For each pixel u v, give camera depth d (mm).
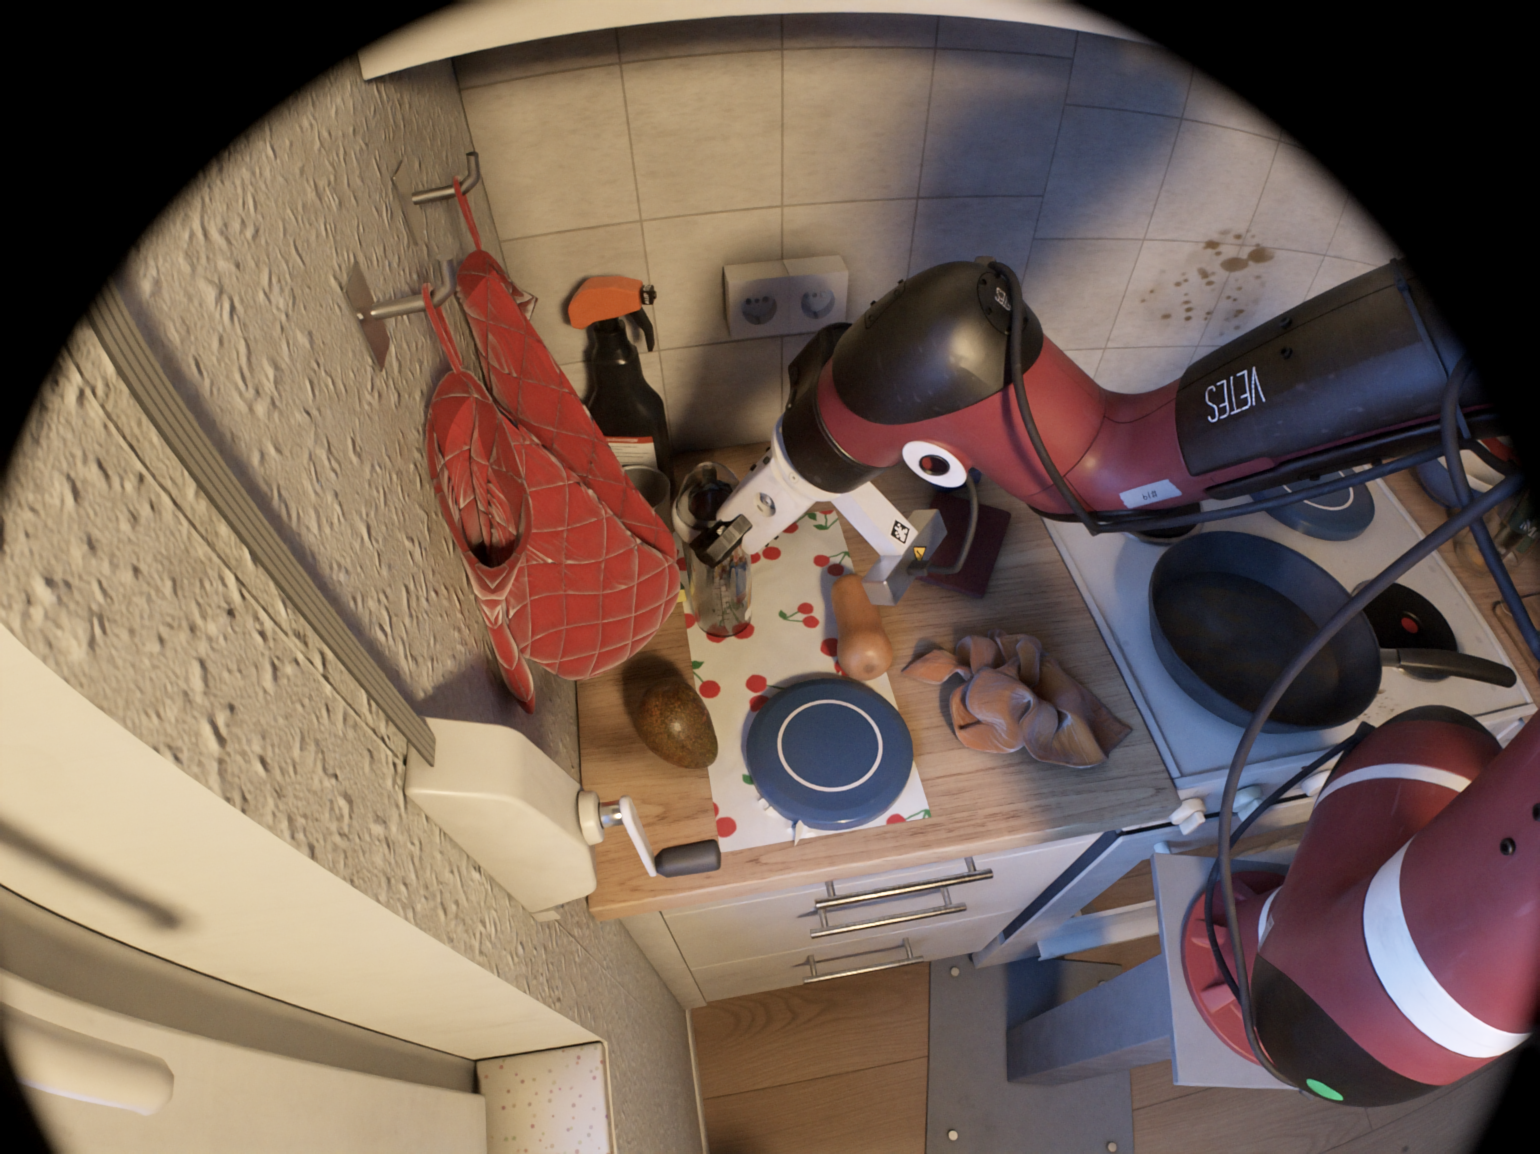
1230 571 824
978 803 690
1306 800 841
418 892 310
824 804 668
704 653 783
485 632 474
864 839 674
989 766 710
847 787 675
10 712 138
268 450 232
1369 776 402
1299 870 407
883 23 547
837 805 667
